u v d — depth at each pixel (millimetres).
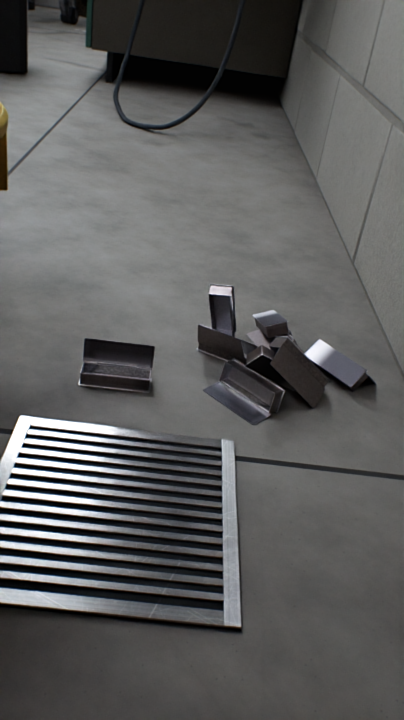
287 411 670
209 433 621
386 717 404
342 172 1173
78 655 412
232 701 400
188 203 1184
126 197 1166
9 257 891
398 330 787
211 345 736
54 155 1326
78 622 432
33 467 547
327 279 974
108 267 907
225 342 722
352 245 1043
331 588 484
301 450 618
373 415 684
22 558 465
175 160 1415
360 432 656
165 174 1317
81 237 984
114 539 493
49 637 420
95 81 2072
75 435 586
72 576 460
